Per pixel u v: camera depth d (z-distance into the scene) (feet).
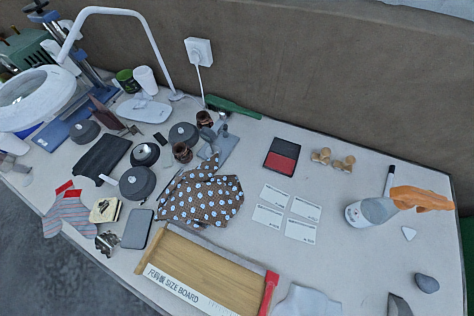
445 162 1.749
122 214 1.792
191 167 2.049
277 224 1.664
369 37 1.227
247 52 1.777
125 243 1.595
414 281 1.342
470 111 1.270
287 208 1.742
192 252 1.537
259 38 1.604
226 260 1.491
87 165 2.092
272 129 2.284
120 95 2.837
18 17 3.102
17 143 2.170
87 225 1.735
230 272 1.442
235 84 2.216
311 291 1.356
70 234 1.700
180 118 2.477
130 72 2.758
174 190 1.819
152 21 1.946
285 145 2.131
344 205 1.723
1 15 3.327
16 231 4.183
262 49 1.681
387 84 1.429
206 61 1.966
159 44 2.200
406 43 1.150
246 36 1.641
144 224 1.682
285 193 1.821
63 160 2.200
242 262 1.450
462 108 1.284
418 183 1.788
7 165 2.130
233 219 1.715
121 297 3.407
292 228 1.637
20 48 2.374
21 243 4.020
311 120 2.153
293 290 1.331
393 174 1.815
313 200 1.769
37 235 4.120
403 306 1.200
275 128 2.291
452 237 1.486
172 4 1.677
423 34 1.065
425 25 1.081
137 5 1.847
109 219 1.642
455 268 1.354
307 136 2.196
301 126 2.288
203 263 1.487
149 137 2.323
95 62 3.280
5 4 2.902
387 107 1.588
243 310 1.299
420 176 1.828
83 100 2.653
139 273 1.414
